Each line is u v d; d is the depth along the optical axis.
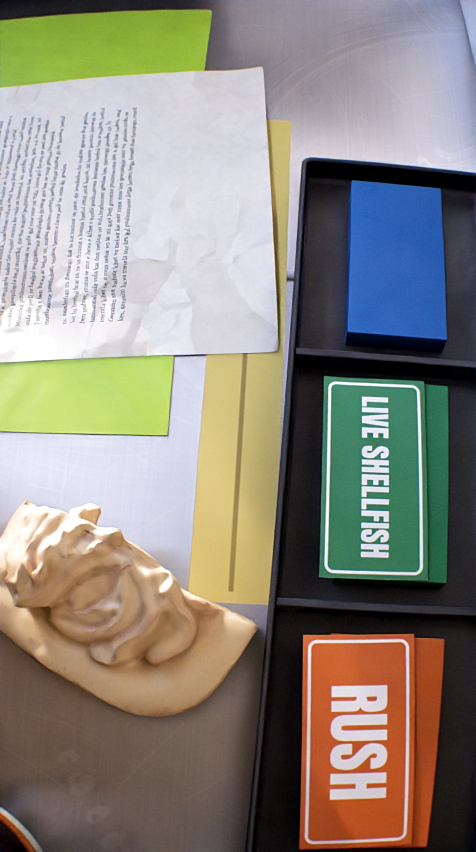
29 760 0.353
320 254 0.450
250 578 0.385
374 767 0.330
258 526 0.395
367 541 0.370
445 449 0.387
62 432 0.416
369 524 0.373
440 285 0.423
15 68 0.524
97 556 0.338
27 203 0.473
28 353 0.434
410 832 0.317
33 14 0.551
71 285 0.450
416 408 0.395
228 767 0.351
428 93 0.504
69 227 0.464
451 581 0.378
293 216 0.465
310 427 0.410
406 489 0.379
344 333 0.430
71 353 0.433
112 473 0.408
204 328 0.437
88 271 0.453
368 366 0.414
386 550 0.368
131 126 0.494
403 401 0.396
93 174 0.480
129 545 0.338
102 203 0.470
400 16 0.537
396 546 0.369
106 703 0.364
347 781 0.328
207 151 0.485
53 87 0.512
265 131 0.488
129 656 0.338
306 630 0.371
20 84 0.516
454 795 0.337
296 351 0.409
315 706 0.341
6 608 0.352
